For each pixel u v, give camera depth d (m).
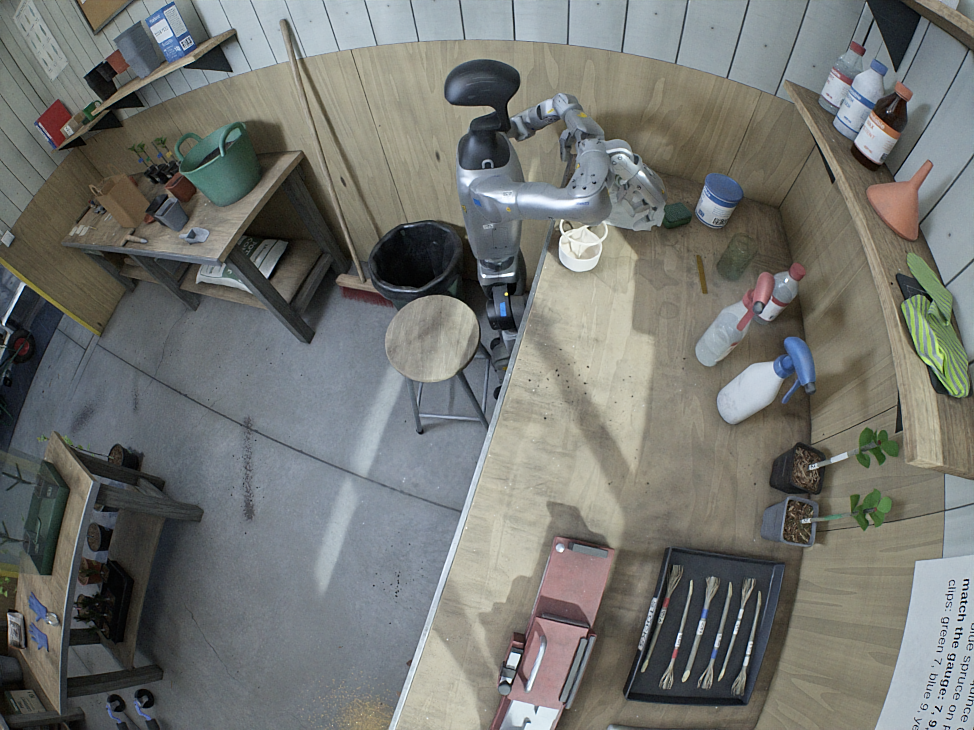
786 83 0.556
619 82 0.824
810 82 0.563
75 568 0.756
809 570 0.513
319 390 1.771
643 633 0.534
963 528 0.197
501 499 0.682
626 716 0.477
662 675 0.501
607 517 0.648
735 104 0.735
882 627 0.271
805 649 0.416
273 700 1.139
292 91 1.089
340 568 1.413
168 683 1.125
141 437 1.754
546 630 0.516
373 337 1.866
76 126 1.104
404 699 0.529
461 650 0.568
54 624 0.600
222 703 1.109
